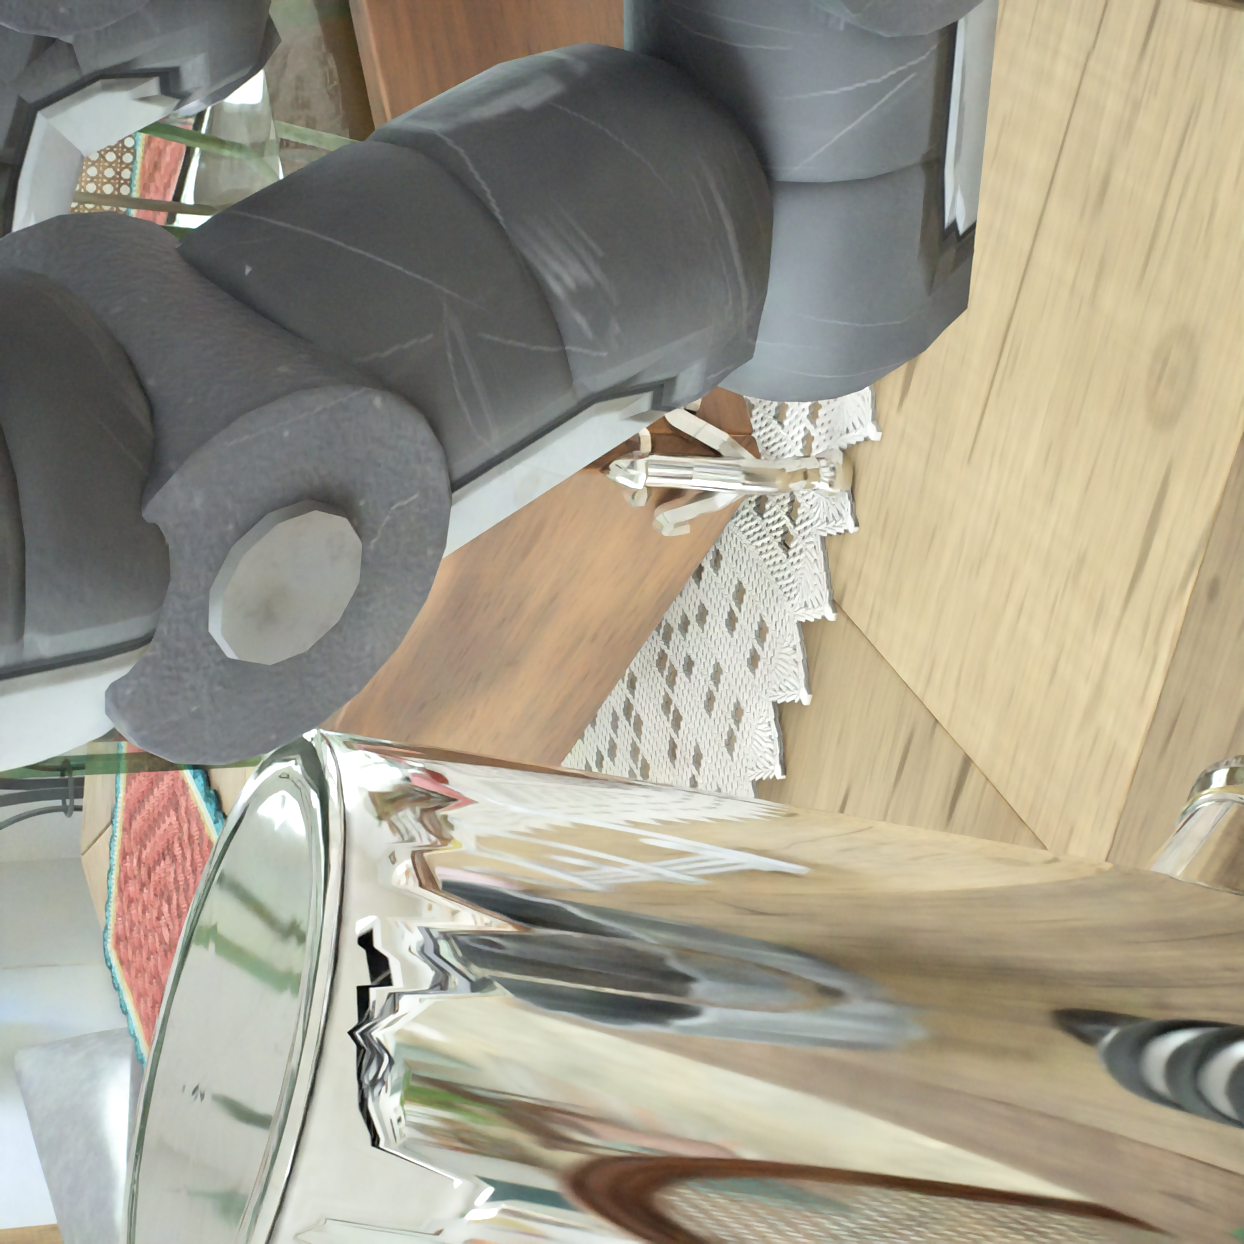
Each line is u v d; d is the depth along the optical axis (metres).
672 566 0.717
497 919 0.283
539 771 0.315
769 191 0.101
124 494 0.079
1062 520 0.582
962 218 0.107
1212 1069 0.310
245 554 0.083
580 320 0.092
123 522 0.079
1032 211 0.589
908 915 0.309
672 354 0.096
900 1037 0.294
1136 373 0.551
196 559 0.082
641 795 0.316
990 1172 0.291
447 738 0.791
